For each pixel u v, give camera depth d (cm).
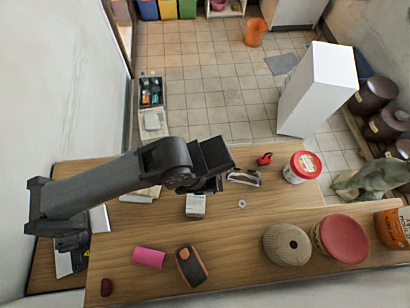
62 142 88.7
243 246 40.6
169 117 193.4
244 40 245.6
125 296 36.5
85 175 30.7
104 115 137.9
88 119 114.5
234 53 235.1
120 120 171.1
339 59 135.1
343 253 35.4
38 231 30.2
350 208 44.6
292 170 72.7
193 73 219.3
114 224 71.2
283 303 27.9
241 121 194.0
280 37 250.2
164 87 209.4
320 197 77.8
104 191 29.5
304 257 33.7
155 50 233.1
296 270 39.1
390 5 173.0
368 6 192.8
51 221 31.3
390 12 173.6
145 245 40.2
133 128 186.8
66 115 93.6
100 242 40.1
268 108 201.8
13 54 66.7
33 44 76.3
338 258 34.8
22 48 70.8
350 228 37.2
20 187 64.8
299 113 155.3
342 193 161.9
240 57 232.5
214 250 40.2
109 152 140.9
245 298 32.4
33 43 76.4
